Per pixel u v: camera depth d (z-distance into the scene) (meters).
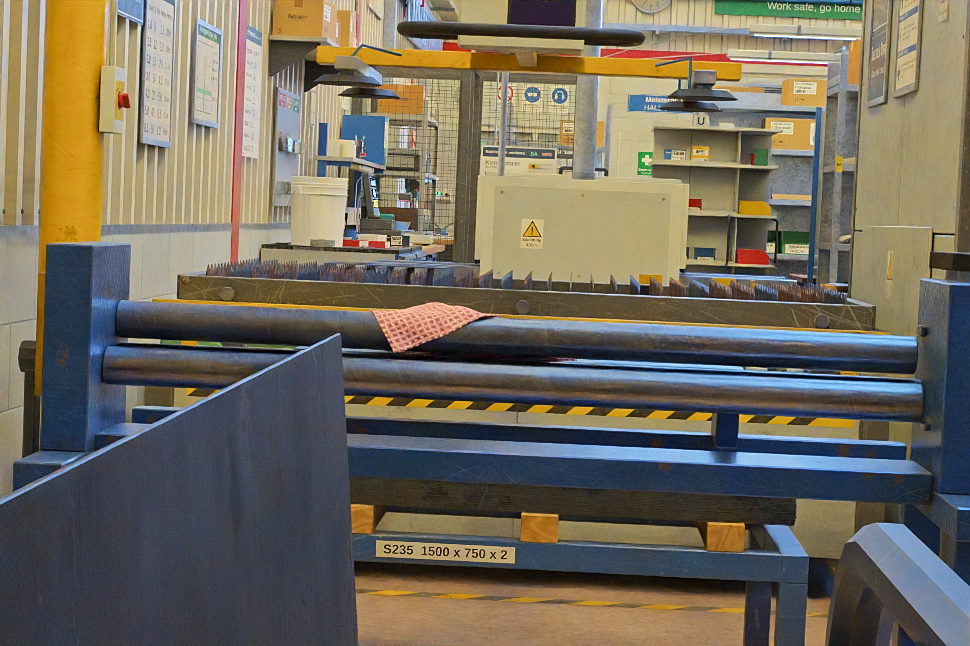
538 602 5.965
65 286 2.561
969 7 5.610
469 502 4.438
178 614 0.502
